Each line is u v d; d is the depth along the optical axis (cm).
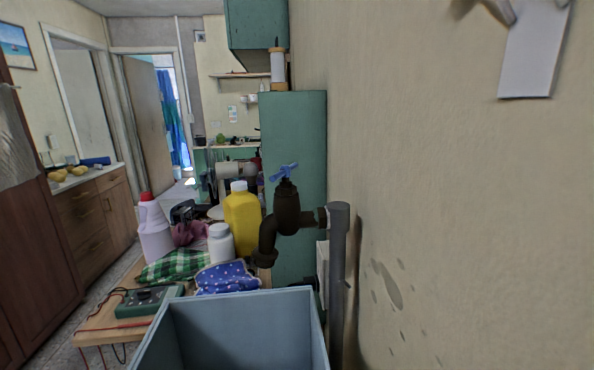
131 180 378.2
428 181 18.6
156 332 34.1
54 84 248.0
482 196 13.8
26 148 148.5
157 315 36.3
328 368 28.4
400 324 24.5
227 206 85.9
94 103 339.2
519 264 11.9
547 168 10.4
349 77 35.5
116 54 344.6
